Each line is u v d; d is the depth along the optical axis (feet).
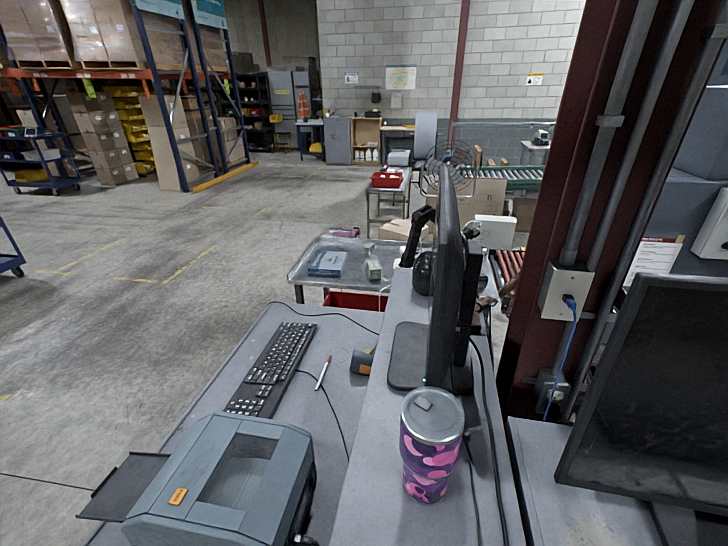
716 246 4.510
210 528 1.761
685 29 1.698
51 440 6.730
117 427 6.937
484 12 22.685
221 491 2.118
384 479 1.901
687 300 1.081
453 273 1.533
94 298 11.039
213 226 16.384
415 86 25.320
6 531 5.429
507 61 23.652
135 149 24.913
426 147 17.021
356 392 3.240
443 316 1.610
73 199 20.222
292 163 28.687
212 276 12.187
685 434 1.320
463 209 14.617
